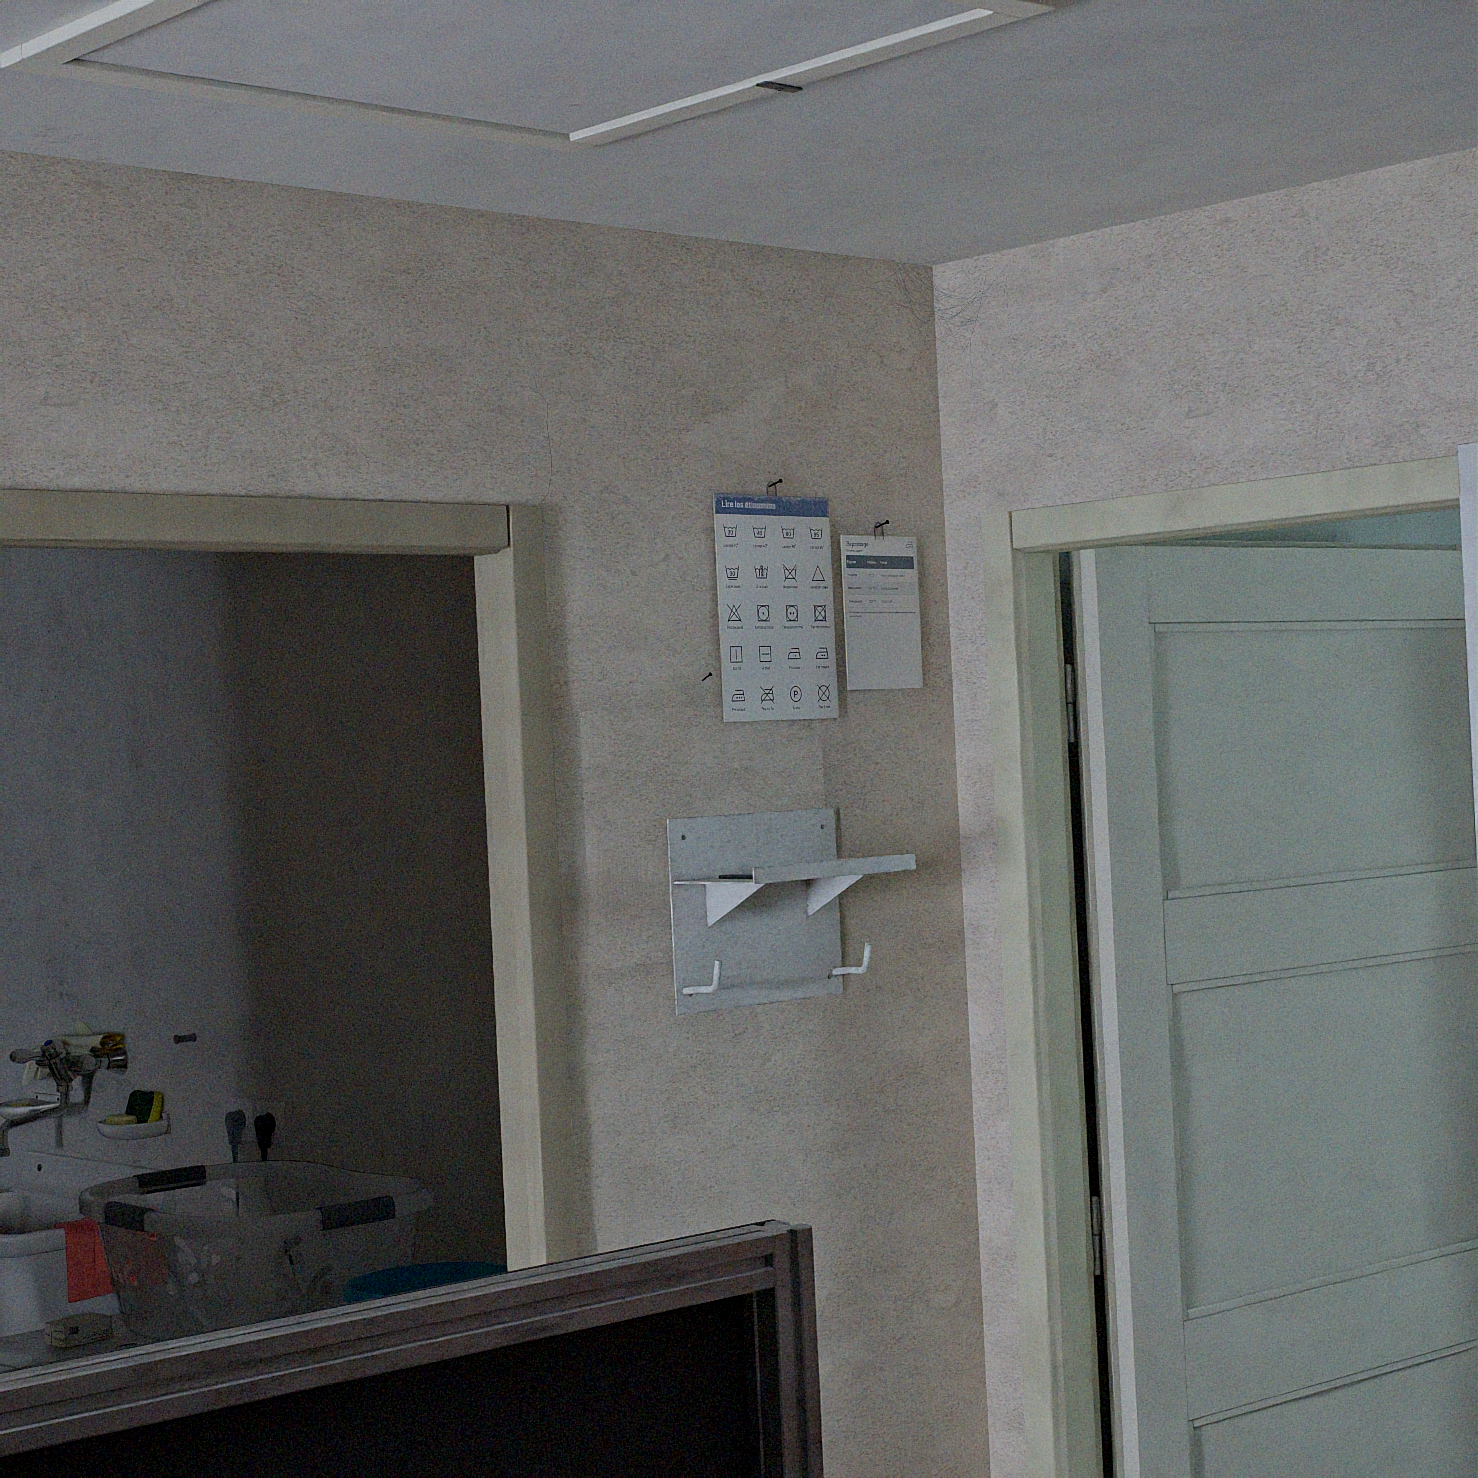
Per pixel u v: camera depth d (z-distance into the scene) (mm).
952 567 3865
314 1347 1761
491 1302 1852
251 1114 5194
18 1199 5754
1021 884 3776
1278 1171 4070
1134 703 3894
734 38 2555
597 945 3409
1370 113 3032
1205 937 3971
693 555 3544
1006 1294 3832
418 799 4794
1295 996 4109
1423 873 4296
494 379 3332
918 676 3817
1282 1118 4080
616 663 3448
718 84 2728
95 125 2805
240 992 5224
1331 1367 4114
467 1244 4731
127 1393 1684
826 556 3702
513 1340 1862
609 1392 1964
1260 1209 4042
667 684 3505
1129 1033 3864
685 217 3437
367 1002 4924
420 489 3250
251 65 2569
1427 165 3288
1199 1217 3958
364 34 2479
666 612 3508
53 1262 5257
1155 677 3928
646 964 3463
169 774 5385
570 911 3382
